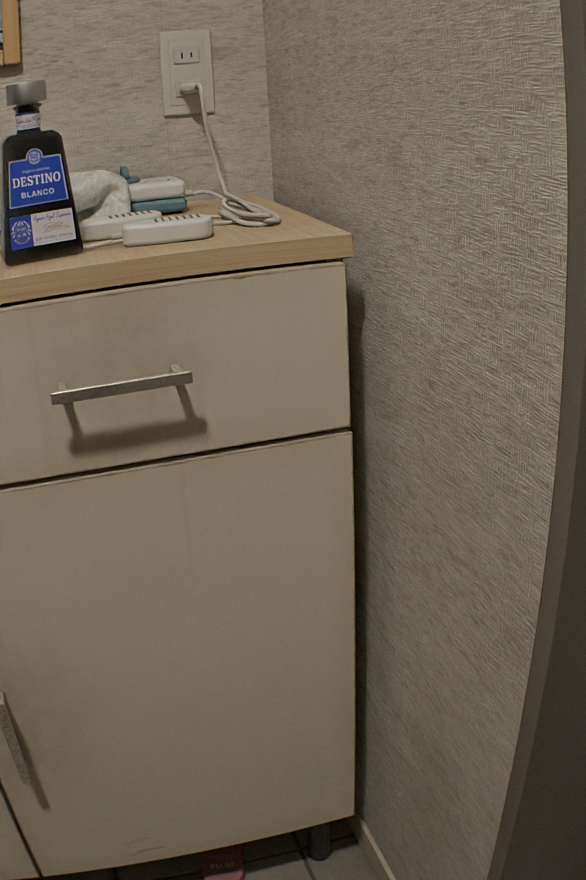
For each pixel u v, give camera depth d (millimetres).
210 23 1018
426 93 647
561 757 649
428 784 899
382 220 790
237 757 988
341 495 888
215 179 1103
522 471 614
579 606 580
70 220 769
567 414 528
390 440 869
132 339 764
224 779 997
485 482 676
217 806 1013
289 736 998
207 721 952
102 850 992
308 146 957
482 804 755
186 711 937
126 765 945
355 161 827
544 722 621
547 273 536
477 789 764
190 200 1104
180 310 767
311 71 898
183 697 928
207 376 798
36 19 949
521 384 596
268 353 807
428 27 615
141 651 889
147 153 1063
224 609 899
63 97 1001
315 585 921
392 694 982
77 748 915
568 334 512
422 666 872
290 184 1051
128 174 973
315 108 910
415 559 851
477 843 775
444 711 827
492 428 650
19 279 721
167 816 997
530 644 633
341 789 1065
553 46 464
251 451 839
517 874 714
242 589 896
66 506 803
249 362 805
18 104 728
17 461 773
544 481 584
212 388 804
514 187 553
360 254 862
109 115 1029
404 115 696
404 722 953
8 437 762
